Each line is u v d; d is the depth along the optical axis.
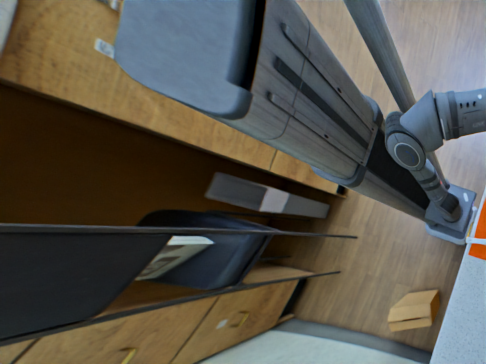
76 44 0.560
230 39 0.168
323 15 1.280
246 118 0.173
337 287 1.205
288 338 1.057
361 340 1.128
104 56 0.579
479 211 0.323
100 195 0.849
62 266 0.538
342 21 1.280
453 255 1.215
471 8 1.287
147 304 0.761
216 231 0.672
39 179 0.790
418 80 1.269
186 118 0.658
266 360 0.931
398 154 0.263
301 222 1.224
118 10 0.574
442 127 0.241
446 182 0.676
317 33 0.206
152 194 0.910
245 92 0.169
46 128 0.777
